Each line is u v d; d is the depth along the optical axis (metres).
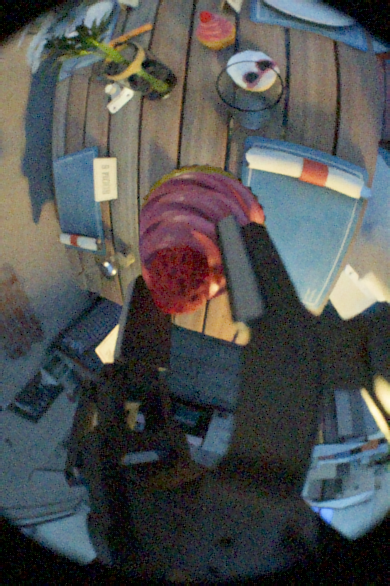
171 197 0.062
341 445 0.442
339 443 0.441
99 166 0.277
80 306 1.244
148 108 0.222
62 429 1.023
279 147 0.200
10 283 0.642
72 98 0.223
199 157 0.254
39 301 0.861
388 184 0.202
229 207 0.060
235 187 0.063
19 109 0.308
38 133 0.494
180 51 0.137
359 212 0.195
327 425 0.556
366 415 0.472
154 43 0.127
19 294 0.710
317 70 0.097
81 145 0.295
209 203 0.058
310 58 0.086
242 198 0.063
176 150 0.258
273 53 0.104
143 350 0.058
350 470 1.200
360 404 0.526
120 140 0.270
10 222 0.567
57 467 0.815
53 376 0.834
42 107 0.415
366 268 0.256
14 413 0.574
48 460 0.741
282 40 0.078
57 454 0.877
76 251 0.489
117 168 0.307
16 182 0.519
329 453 0.571
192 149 0.249
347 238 0.225
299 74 0.115
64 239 0.436
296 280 0.300
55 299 0.991
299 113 0.159
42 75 0.056
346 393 0.616
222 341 1.562
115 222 0.380
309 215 0.236
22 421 0.629
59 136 0.293
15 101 0.258
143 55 0.098
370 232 0.256
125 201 0.343
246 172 0.239
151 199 0.070
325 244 0.247
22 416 0.632
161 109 0.219
